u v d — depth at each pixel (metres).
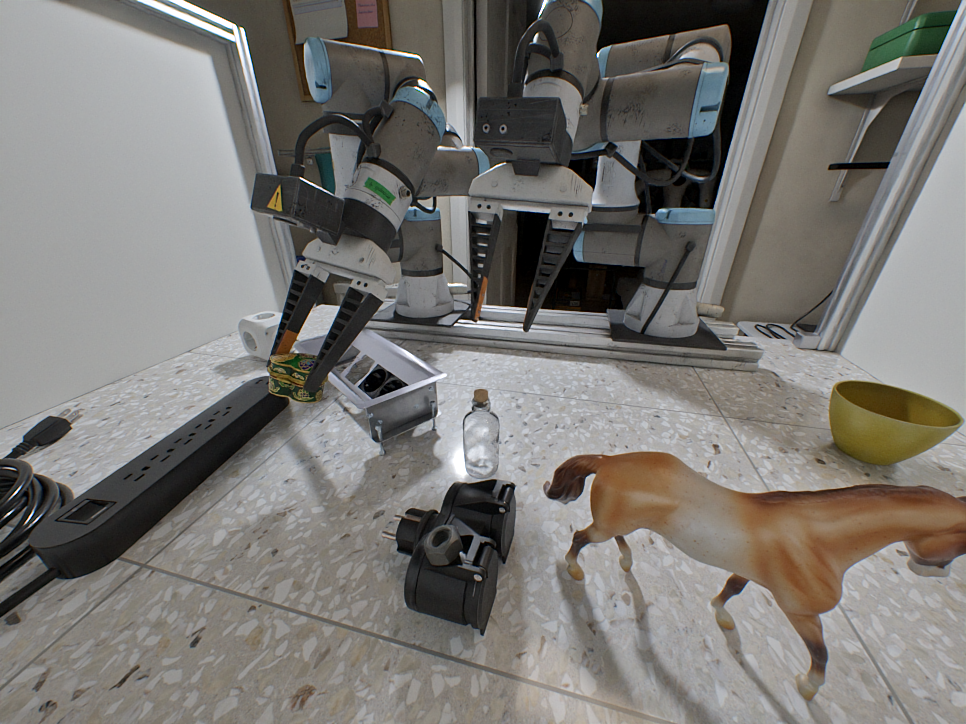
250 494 0.379
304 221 0.302
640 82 0.383
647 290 0.649
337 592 0.286
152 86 0.612
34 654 0.250
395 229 0.388
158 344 0.665
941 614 0.268
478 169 0.505
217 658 0.247
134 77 0.587
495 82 1.488
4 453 0.442
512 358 0.678
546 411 0.516
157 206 0.639
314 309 0.964
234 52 0.725
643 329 0.648
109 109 0.561
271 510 0.360
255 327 0.640
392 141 0.365
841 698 0.225
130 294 0.614
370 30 1.240
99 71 0.545
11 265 0.480
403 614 0.271
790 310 1.307
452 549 0.243
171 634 0.260
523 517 0.350
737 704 0.223
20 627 0.265
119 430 0.483
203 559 0.313
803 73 1.036
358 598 0.282
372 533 0.335
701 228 0.576
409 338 0.763
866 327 0.627
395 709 0.222
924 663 0.241
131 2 0.564
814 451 0.434
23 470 0.348
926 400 0.409
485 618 0.251
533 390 0.570
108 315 0.588
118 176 0.581
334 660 0.245
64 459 0.431
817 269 1.233
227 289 0.786
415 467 0.414
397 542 0.295
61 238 0.524
